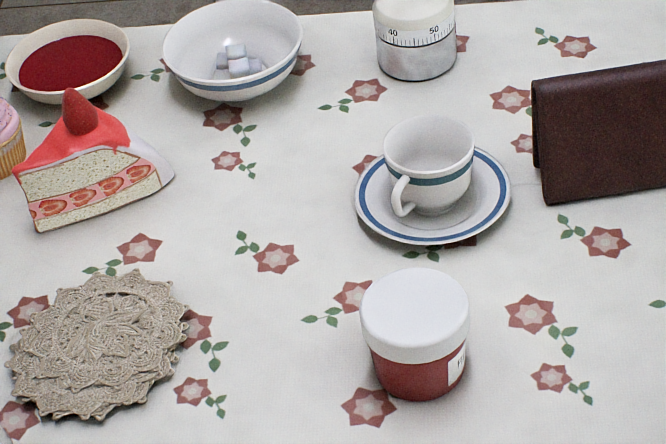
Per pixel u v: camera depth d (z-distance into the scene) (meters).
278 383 0.824
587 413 0.781
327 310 0.864
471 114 0.995
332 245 0.908
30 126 1.044
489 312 0.848
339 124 1.003
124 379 0.826
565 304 0.846
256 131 1.008
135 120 1.035
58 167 0.915
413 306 0.779
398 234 0.891
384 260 0.892
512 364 0.814
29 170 0.908
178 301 0.870
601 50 1.035
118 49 1.075
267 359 0.839
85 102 0.910
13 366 0.846
